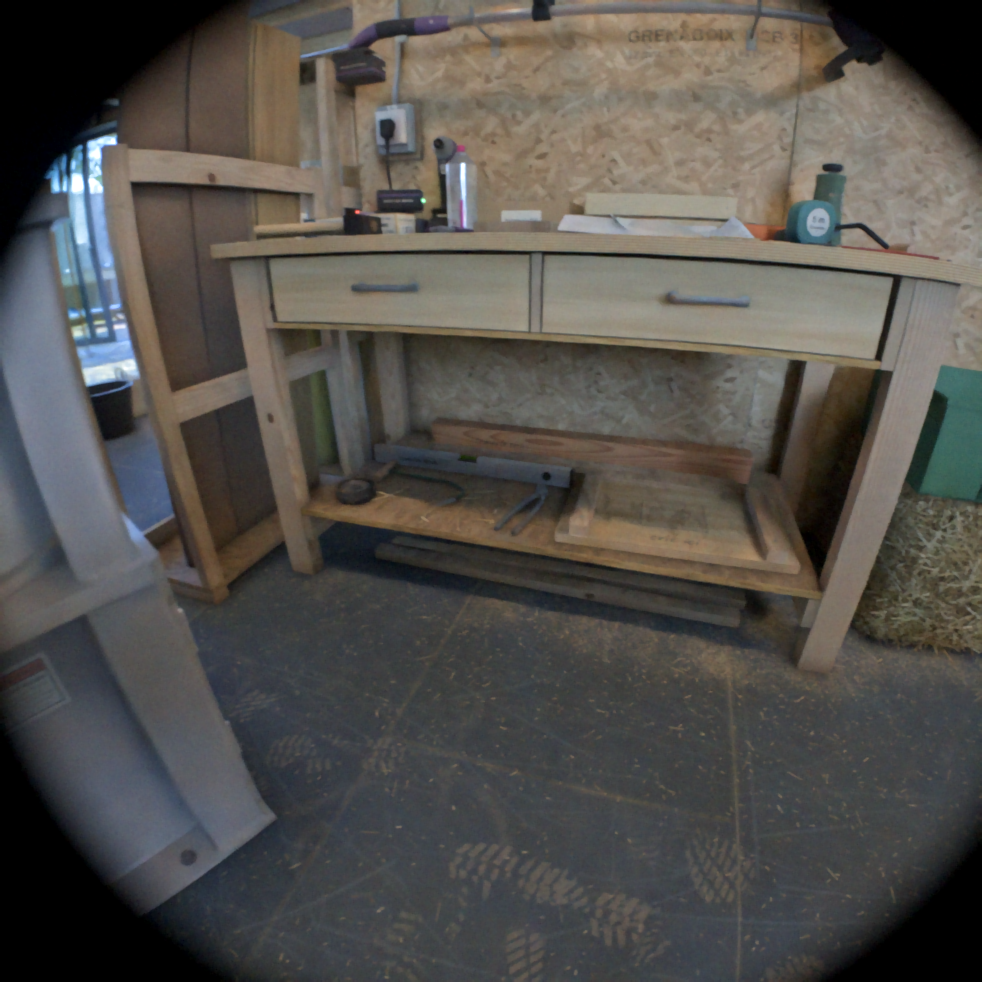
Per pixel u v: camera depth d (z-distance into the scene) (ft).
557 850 2.257
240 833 2.205
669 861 2.198
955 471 2.906
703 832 2.322
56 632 1.564
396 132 4.129
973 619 3.255
